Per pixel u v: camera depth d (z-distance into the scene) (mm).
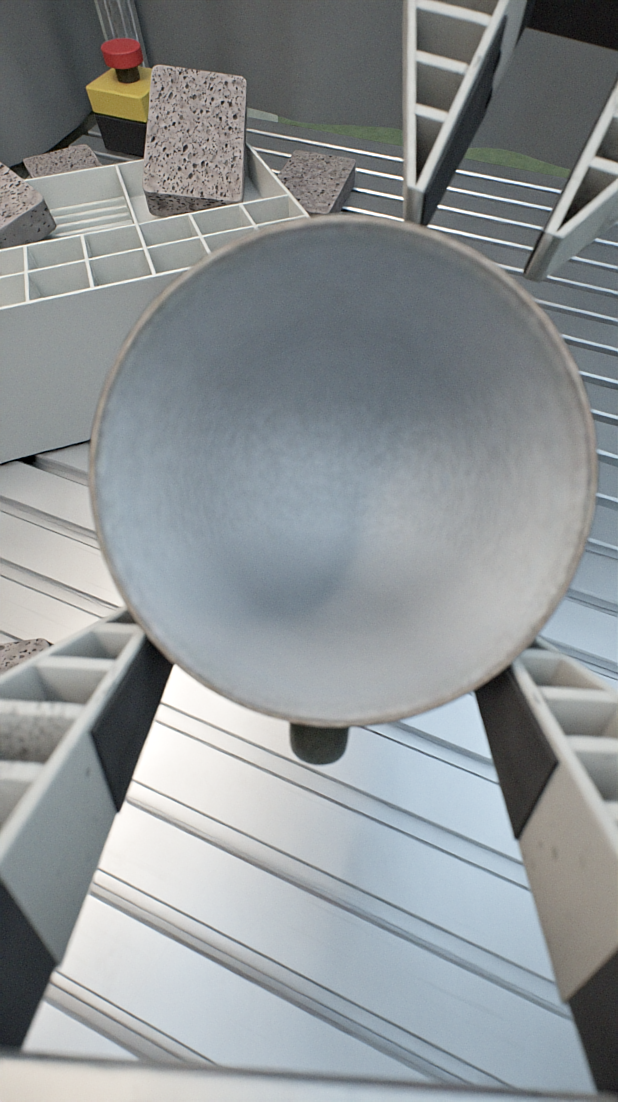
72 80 537
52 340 265
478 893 215
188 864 220
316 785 246
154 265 283
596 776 77
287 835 226
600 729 88
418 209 121
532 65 470
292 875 228
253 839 226
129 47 469
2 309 243
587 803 65
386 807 242
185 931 218
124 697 84
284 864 230
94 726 74
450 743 245
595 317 405
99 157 534
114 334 275
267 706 93
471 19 112
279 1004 197
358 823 228
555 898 71
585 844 64
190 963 204
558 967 69
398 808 232
